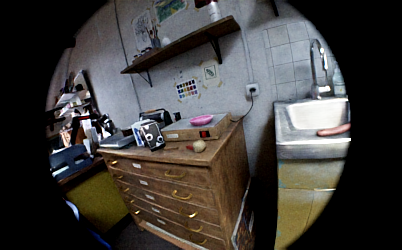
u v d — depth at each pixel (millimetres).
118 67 1412
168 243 945
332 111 546
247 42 775
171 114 1246
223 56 870
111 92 1620
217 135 579
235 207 670
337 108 531
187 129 642
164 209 724
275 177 951
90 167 920
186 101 1121
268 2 642
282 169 350
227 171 598
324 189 307
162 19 985
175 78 1103
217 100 987
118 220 1156
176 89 1130
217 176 502
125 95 1494
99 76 1661
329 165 286
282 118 483
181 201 617
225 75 904
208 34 745
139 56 1009
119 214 1176
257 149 956
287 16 625
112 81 1543
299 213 359
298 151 298
